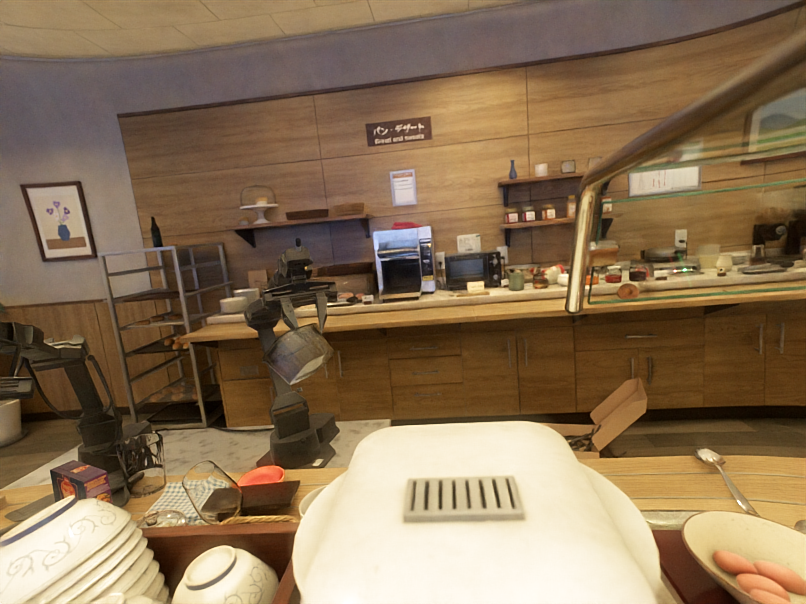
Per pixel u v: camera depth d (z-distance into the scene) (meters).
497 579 0.291
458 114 3.068
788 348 2.551
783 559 0.512
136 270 3.097
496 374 2.726
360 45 3.047
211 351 3.543
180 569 0.567
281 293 0.954
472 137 3.086
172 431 1.558
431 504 0.351
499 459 0.419
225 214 3.337
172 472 1.273
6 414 3.359
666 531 0.581
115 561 0.480
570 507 0.349
